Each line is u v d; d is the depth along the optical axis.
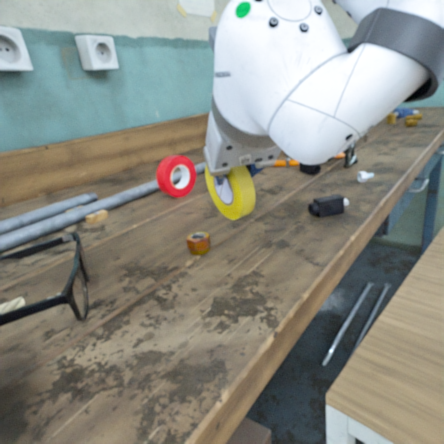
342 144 0.249
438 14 0.213
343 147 0.255
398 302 0.573
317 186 0.693
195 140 1.082
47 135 0.761
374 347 0.489
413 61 0.221
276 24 0.228
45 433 0.257
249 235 0.511
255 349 0.308
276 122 0.248
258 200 0.642
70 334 0.343
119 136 0.864
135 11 0.896
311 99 0.230
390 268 1.604
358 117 0.233
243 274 0.417
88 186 0.781
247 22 0.232
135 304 0.378
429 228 1.640
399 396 0.421
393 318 0.540
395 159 0.834
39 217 0.594
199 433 0.246
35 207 0.675
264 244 0.483
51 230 0.555
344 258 0.466
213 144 0.355
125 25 0.877
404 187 0.731
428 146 0.926
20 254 0.423
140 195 0.683
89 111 0.828
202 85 1.121
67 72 0.779
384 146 0.959
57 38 0.757
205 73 1.125
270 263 0.436
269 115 0.250
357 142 1.026
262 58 0.234
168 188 0.657
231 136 0.311
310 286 0.388
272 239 0.495
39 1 0.728
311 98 0.230
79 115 0.810
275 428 0.947
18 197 0.704
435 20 0.214
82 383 0.289
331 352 1.150
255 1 0.233
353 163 0.820
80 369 0.302
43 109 0.749
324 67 0.231
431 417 0.398
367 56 0.222
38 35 0.729
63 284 0.424
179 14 1.010
